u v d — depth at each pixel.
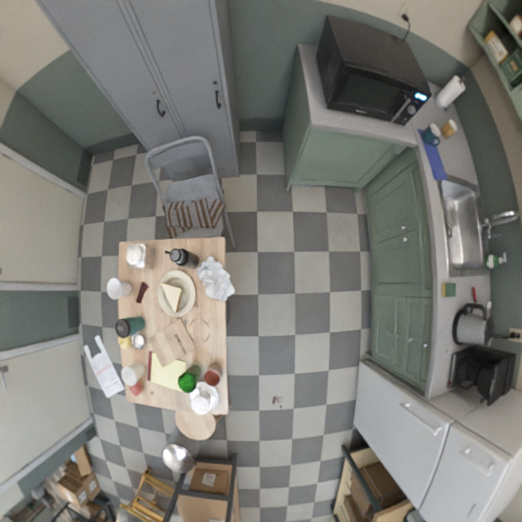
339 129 0.915
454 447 0.505
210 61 0.689
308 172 1.482
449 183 0.901
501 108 0.534
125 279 1.013
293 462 1.627
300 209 1.795
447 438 0.568
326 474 1.610
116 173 1.826
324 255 1.768
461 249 1.026
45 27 0.411
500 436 0.326
